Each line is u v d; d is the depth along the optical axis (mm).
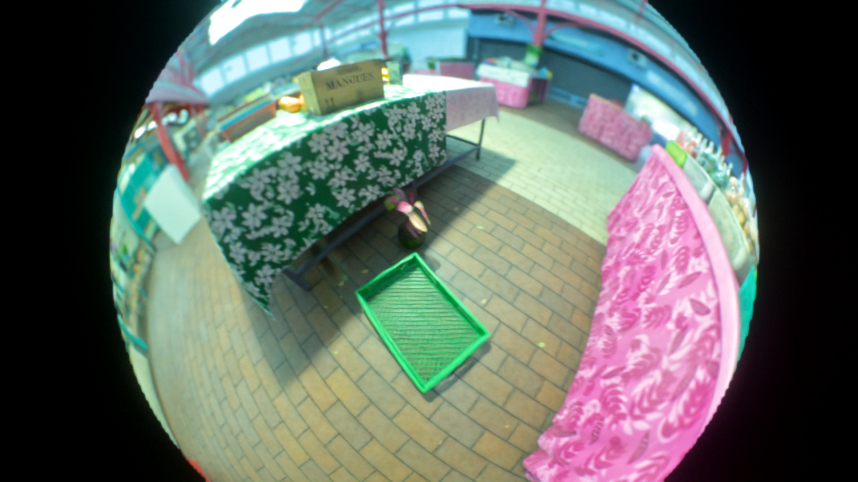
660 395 212
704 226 265
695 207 331
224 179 422
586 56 4112
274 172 540
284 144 525
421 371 801
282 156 538
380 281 1036
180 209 1195
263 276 663
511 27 5100
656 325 396
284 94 1923
